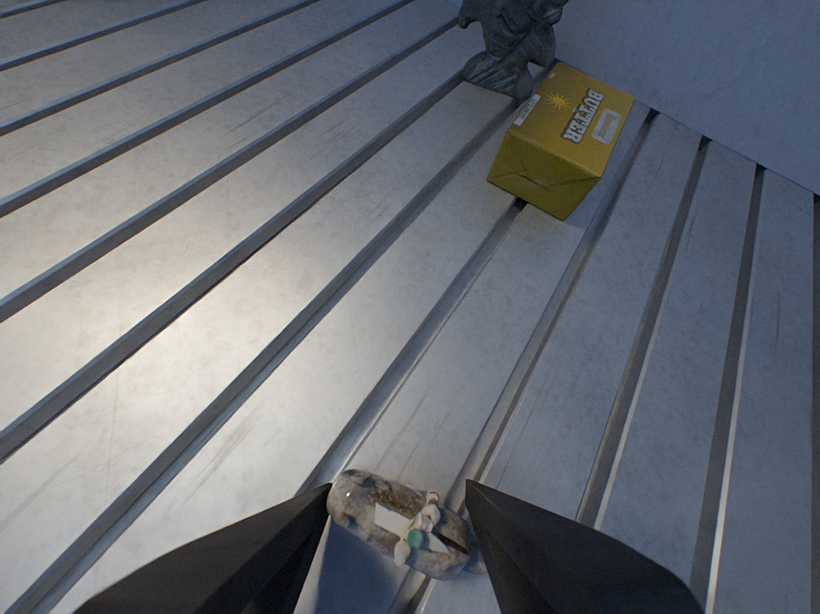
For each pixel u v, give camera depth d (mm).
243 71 230
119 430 126
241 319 152
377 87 246
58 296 144
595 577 60
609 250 209
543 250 201
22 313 139
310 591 114
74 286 147
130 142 191
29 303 149
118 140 187
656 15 253
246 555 68
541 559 71
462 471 140
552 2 214
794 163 271
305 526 97
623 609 54
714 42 247
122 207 168
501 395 157
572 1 274
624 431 159
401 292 172
